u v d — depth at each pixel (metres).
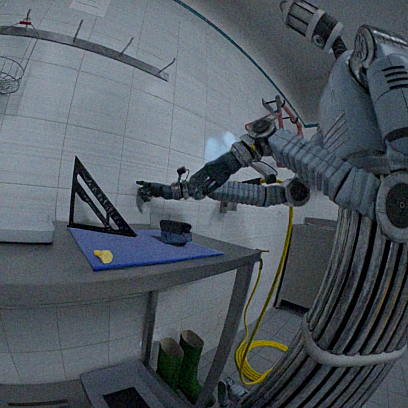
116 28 0.570
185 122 0.788
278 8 0.892
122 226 0.457
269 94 1.259
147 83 0.672
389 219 0.119
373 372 0.117
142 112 0.673
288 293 1.530
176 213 0.799
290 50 1.375
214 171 0.452
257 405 0.315
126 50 0.607
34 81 0.458
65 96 0.520
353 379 0.151
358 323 0.194
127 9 0.577
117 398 0.522
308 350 0.273
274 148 0.330
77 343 0.597
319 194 1.764
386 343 0.123
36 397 0.418
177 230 0.391
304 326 0.353
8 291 0.147
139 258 0.291
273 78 1.343
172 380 0.653
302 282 1.430
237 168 0.410
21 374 0.463
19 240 0.275
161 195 0.662
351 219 0.281
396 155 0.110
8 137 0.444
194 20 0.782
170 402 0.482
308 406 0.193
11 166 0.460
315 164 0.249
